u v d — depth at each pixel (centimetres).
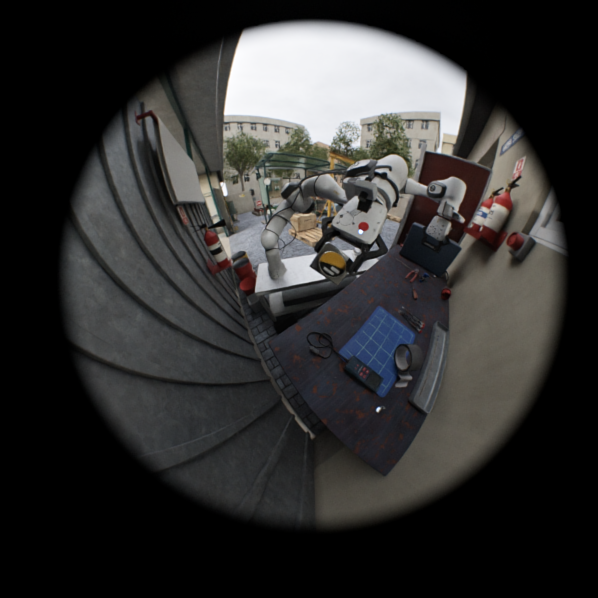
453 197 19.7
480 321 17.0
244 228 398.7
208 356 30.0
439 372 19.2
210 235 62.5
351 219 19.4
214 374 26.5
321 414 18.2
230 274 157.1
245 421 18.9
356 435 12.7
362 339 34.5
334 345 33.8
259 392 44.7
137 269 11.3
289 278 86.5
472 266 34.9
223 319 64.1
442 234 30.1
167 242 27.7
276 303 112.6
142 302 10.9
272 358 88.9
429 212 65.9
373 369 26.5
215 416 13.0
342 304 46.4
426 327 34.4
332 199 40.8
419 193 39.4
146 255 15.4
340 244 265.8
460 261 52.6
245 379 40.8
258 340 100.9
